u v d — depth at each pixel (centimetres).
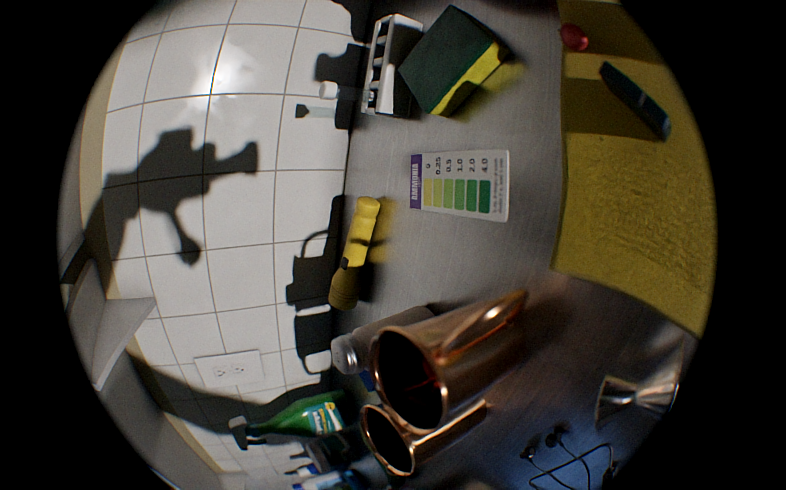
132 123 22.3
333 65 36.4
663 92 8.4
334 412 49.6
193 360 38.9
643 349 11.9
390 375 22.9
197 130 29.4
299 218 43.0
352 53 37.0
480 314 14.6
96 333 18.5
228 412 46.5
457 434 22.0
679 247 9.7
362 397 47.9
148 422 24.9
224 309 40.3
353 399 51.4
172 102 25.4
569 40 12.5
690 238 8.8
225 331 41.5
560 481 14.9
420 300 32.6
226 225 36.6
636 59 9.4
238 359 43.9
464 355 17.7
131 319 25.4
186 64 24.1
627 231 13.6
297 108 36.4
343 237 46.8
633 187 12.9
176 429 39.1
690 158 7.9
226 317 40.9
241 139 33.6
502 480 21.5
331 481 61.5
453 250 27.9
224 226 36.5
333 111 39.5
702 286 7.4
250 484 59.9
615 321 14.5
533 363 20.6
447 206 27.9
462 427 22.4
